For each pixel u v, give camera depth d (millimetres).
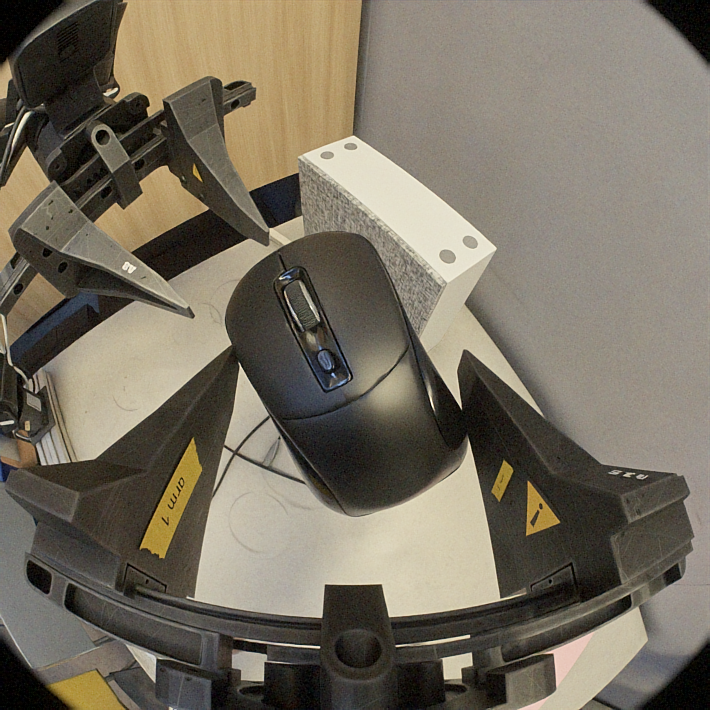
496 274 412
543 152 249
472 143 322
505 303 424
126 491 53
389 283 105
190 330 444
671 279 188
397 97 372
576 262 287
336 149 312
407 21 257
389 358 95
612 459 337
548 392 419
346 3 261
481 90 260
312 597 324
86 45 52
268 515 361
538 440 74
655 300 214
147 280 99
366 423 93
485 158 320
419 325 318
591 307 294
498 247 383
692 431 204
